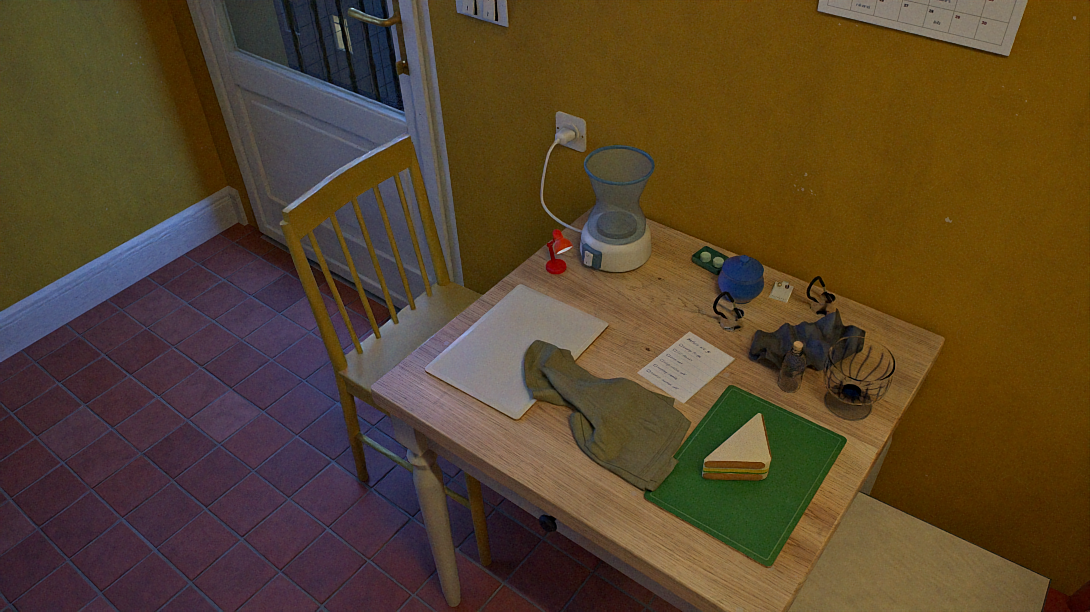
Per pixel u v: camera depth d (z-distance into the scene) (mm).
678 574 1189
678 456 1339
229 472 2304
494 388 1463
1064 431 1500
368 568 2066
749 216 1682
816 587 1494
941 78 1297
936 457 1720
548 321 1589
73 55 2494
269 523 2174
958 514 1768
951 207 1403
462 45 1927
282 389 2535
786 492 1279
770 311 1600
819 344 1488
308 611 1984
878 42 1328
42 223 2618
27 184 2534
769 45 1449
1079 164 1239
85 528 2179
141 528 2175
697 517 1251
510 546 2101
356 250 2778
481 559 2047
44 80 2456
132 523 2188
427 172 2256
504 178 2097
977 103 1284
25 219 2570
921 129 1362
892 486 1844
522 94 1894
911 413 1699
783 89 1479
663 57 1601
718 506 1265
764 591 1164
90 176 2685
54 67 2464
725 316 1558
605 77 1717
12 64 2368
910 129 1374
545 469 1336
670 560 1206
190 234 3056
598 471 1330
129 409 2493
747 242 1722
